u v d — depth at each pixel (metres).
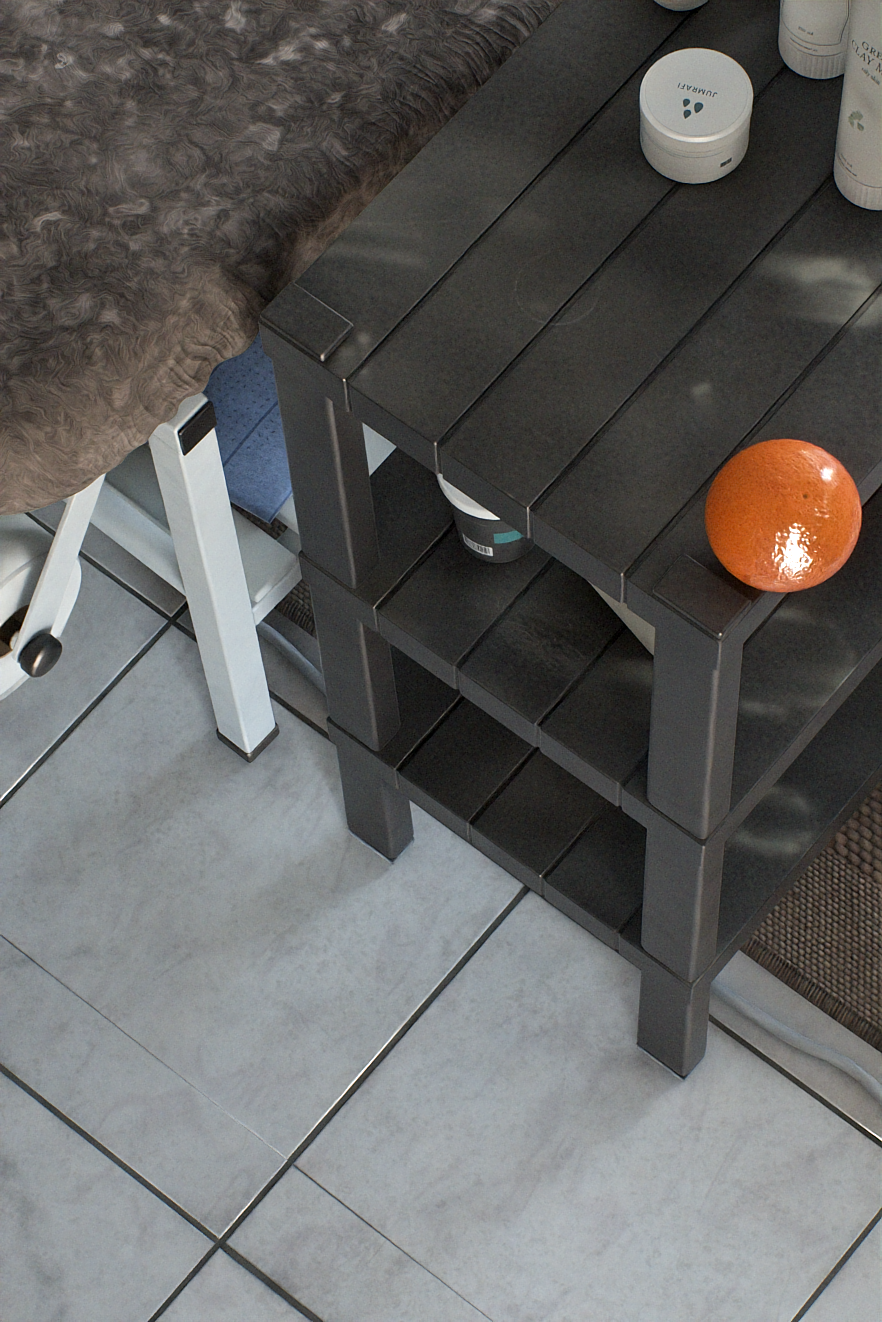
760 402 1.838
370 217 1.893
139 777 2.563
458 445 1.835
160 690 2.590
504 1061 2.465
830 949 2.482
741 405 1.838
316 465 1.987
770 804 2.316
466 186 1.899
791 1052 2.459
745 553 1.744
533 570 2.115
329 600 2.159
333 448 1.950
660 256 1.876
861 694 2.345
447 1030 2.476
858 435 1.828
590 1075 2.458
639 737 2.068
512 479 1.826
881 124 1.810
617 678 2.084
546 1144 2.439
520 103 1.918
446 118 2.007
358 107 1.981
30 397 1.873
